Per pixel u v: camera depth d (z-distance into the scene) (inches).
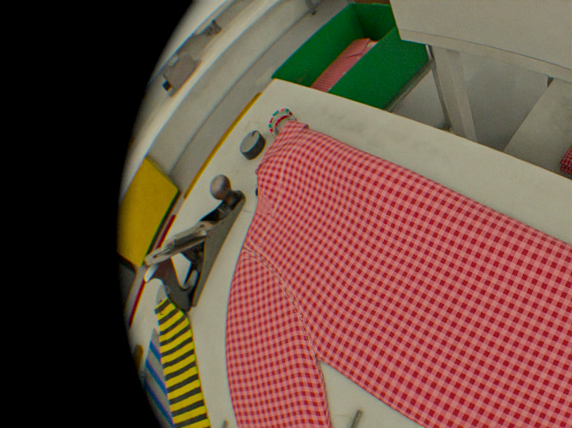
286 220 18.62
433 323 16.44
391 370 15.56
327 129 21.63
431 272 17.36
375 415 14.98
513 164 20.14
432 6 21.39
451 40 23.90
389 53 41.13
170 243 14.68
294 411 14.47
